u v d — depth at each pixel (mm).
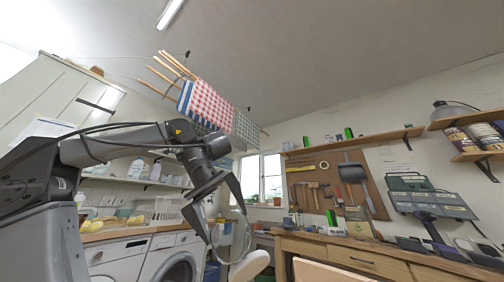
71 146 291
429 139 1440
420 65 1535
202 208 352
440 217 1254
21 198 244
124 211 1483
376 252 1036
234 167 2867
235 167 2891
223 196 2680
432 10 1164
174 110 2359
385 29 1248
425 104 1554
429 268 914
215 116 1217
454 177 1291
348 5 1111
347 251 1104
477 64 1496
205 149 391
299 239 1318
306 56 1449
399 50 1398
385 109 1719
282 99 2014
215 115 1220
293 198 1904
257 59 1495
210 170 349
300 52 1415
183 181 2007
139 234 1231
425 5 1136
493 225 1153
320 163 1843
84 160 296
